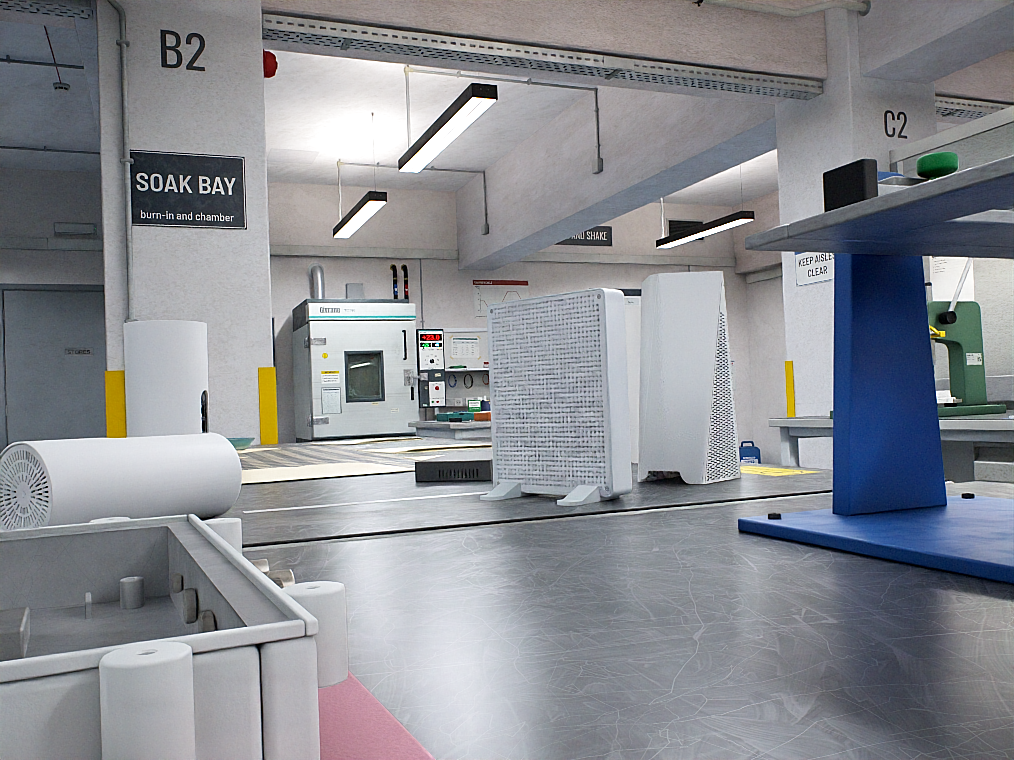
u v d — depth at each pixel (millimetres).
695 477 1041
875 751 259
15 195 7567
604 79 3878
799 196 4170
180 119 2824
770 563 548
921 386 698
